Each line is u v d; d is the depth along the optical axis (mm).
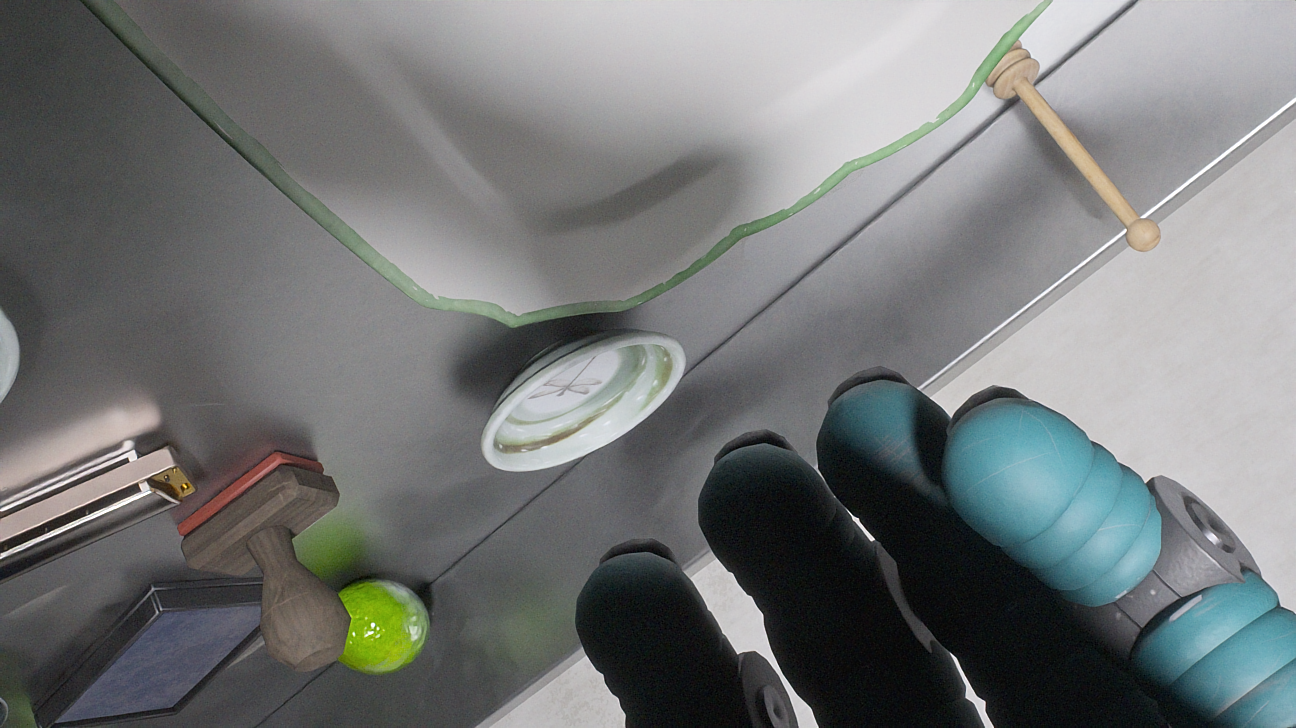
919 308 615
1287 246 554
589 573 687
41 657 591
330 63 363
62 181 368
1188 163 562
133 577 572
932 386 611
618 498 684
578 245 499
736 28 453
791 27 468
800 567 139
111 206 385
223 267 432
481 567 722
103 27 333
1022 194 597
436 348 538
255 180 406
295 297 464
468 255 465
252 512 536
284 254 442
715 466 144
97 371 444
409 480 623
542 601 699
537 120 442
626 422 634
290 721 779
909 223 622
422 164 418
